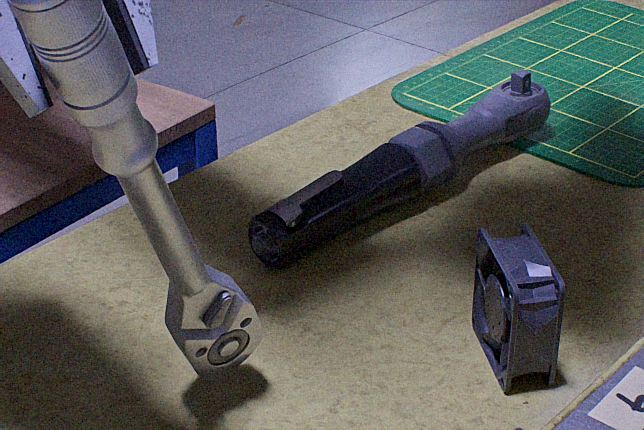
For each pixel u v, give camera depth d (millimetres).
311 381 572
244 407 557
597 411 450
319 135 799
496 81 861
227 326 537
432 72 877
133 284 651
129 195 448
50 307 634
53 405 562
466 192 726
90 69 378
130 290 646
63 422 551
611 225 687
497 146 778
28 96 383
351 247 675
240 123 2631
